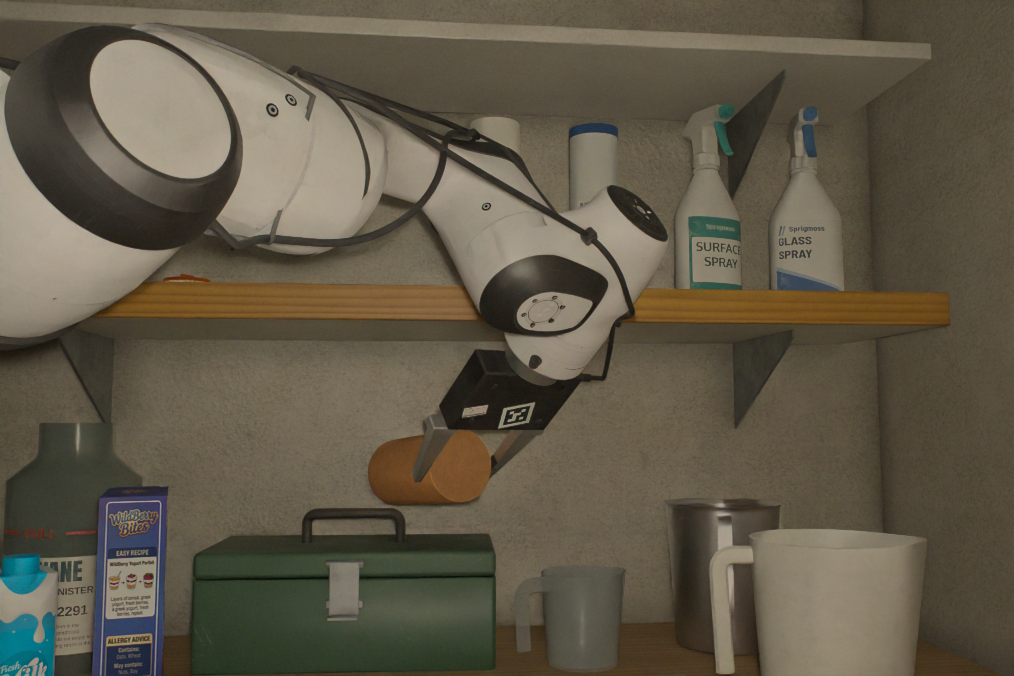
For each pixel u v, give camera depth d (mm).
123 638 845
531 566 1228
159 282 953
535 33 1036
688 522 1083
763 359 1172
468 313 986
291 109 542
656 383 1270
